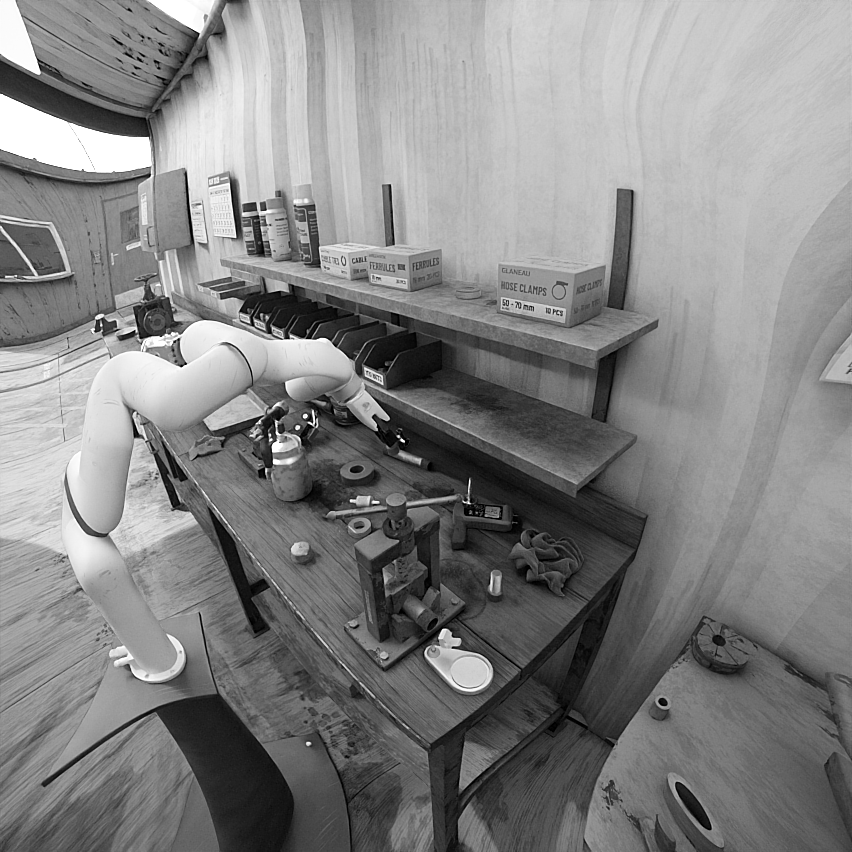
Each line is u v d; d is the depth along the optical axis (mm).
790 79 560
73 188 6086
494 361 1139
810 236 559
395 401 1104
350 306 1608
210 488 1238
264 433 1043
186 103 2146
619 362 892
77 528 612
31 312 6217
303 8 1189
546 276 746
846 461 629
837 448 633
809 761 675
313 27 1199
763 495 750
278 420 1102
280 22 1337
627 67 643
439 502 726
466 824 1128
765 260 599
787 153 554
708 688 722
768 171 566
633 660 1103
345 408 1488
